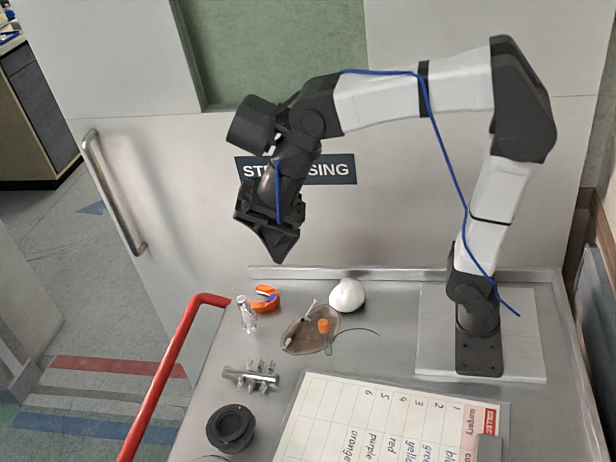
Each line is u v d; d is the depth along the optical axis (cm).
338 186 106.5
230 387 87.7
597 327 93.9
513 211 69.9
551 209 100.6
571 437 73.1
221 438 76.7
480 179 69.5
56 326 241.6
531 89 57.3
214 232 121.3
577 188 96.8
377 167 102.0
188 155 108.7
